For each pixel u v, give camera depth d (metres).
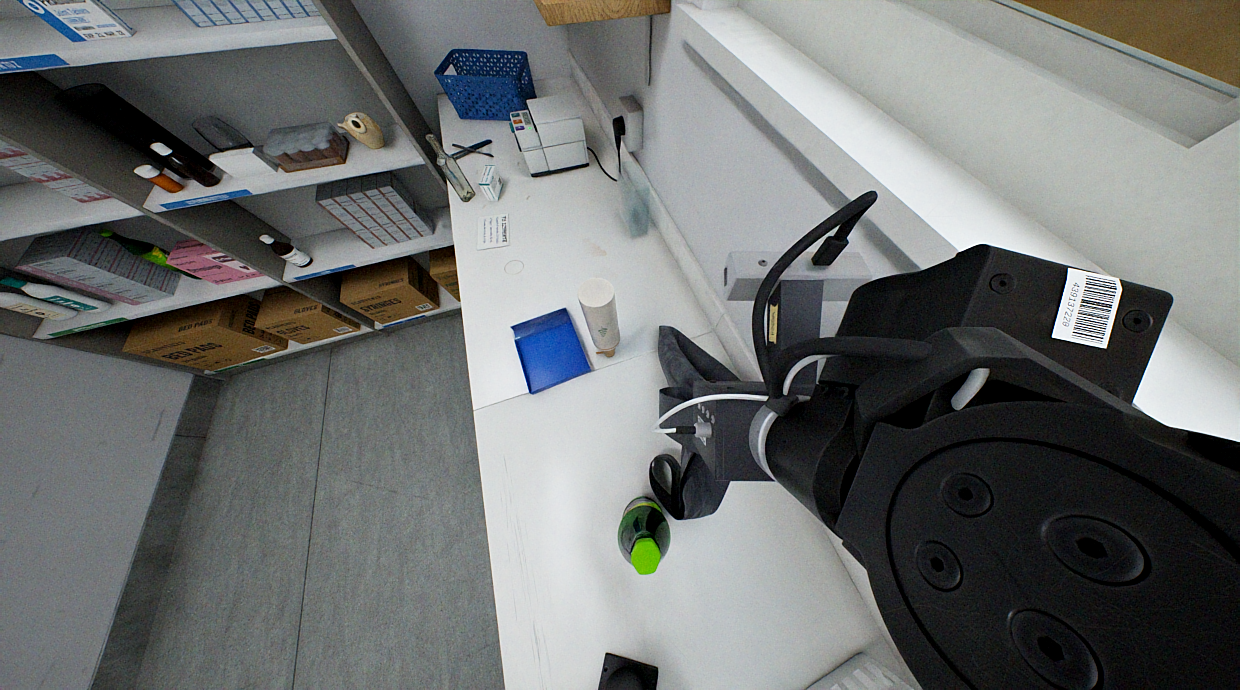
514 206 0.742
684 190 0.538
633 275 0.648
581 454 0.476
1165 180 0.144
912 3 0.217
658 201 0.657
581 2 0.363
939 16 0.206
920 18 0.207
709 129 0.405
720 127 0.381
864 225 0.244
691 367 0.395
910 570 0.055
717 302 0.534
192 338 1.201
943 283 0.087
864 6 0.235
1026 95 0.175
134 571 1.044
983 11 0.187
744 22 0.329
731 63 0.298
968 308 0.076
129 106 0.730
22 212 0.778
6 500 0.879
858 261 0.166
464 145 0.856
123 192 0.772
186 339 1.195
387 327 1.560
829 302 0.305
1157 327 0.070
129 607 1.012
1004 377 0.074
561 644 0.372
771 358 0.178
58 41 0.585
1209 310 0.144
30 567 0.880
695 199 0.509
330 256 1.168
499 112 0.900
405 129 0.850
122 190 0.771
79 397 1.056
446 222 1.268
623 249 0.683
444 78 0.820
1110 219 0.162
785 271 0.162
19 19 0.628
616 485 0.456
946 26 0.200
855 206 0.128
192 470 1.260
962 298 0.079
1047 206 0.181
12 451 0.911
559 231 0.705
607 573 0.406
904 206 0.193
